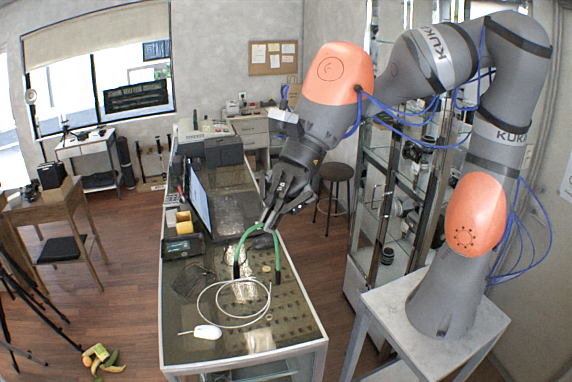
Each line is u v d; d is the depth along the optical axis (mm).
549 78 980
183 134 1703
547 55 399
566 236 1042
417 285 880
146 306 1893
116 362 1449
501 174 555
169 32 2908
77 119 6912
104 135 2860
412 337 781
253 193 1407
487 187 570
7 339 1072
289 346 748
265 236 1105
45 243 1885
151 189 3295
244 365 721
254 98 3496
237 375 1231
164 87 3211
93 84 2857
